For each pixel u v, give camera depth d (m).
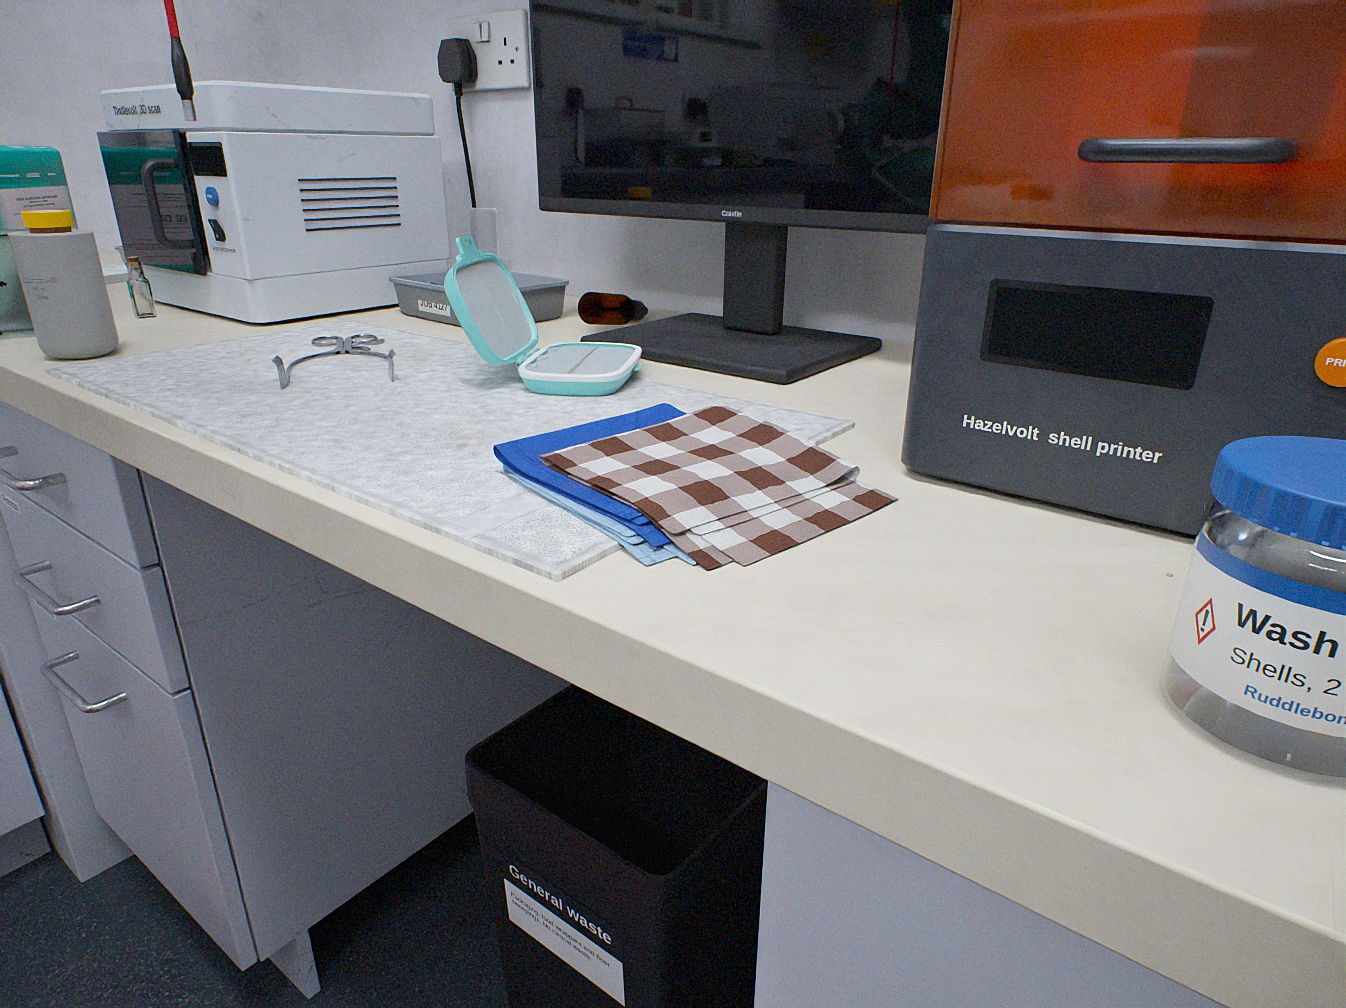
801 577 0.377
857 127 0.675
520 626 0.376
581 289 1.111
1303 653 0.243
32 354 0.779
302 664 0.899
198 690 0.815
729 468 0.460
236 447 0.528
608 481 0.440
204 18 1.463
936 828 0.269
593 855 0.743
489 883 0.894
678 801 1.039
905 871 0.313
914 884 0.312
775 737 0.300
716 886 0.783
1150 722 0.282
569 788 0.987
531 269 1.156
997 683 0.302
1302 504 0.236
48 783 1.112
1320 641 0.239
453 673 1.075
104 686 0.937
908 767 0.269
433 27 1.135
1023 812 0.248
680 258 1.000
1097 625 0.340
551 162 0.881
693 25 0.736
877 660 0.316
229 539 0.804
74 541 0.844
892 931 0.326
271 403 0.618
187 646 0.797
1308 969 0.212
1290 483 0.242
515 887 0.858
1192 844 0.232
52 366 0.737
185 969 1.053
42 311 0.733
